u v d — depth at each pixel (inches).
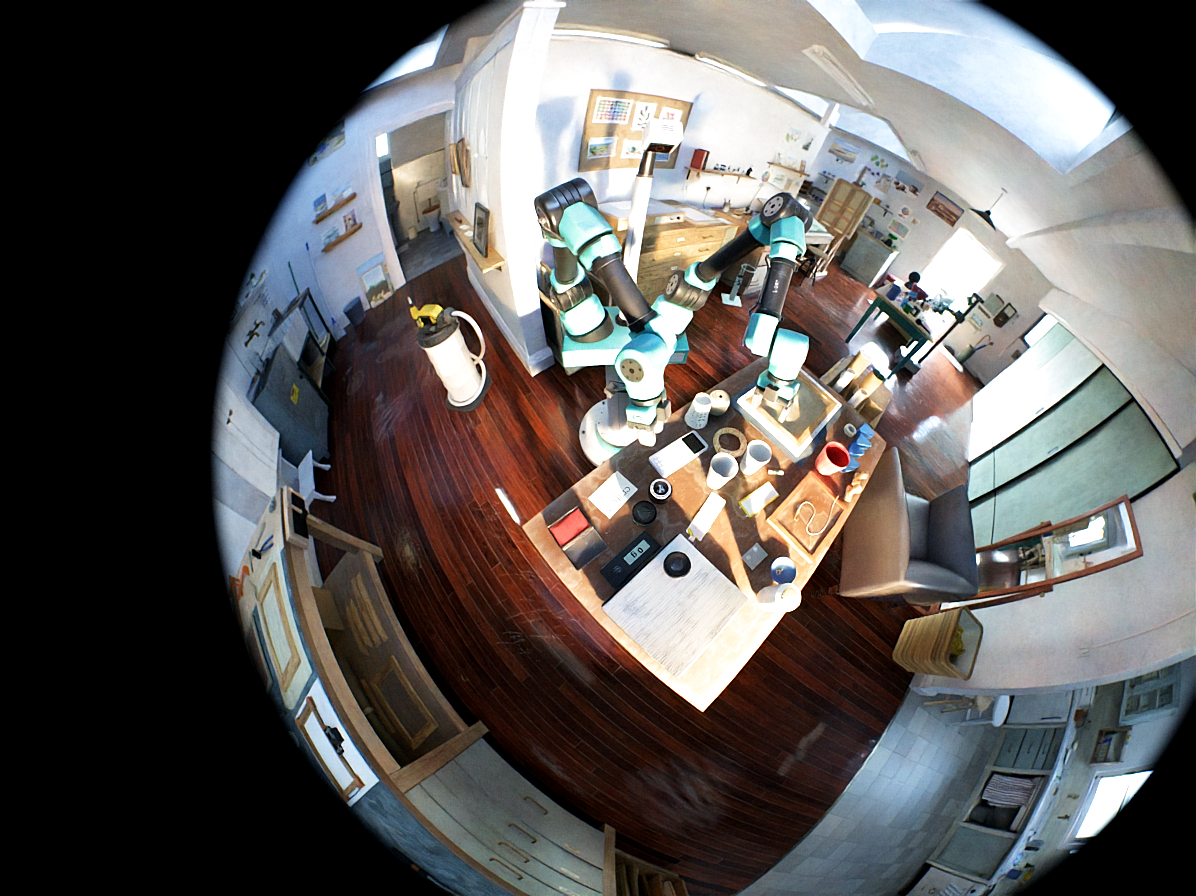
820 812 34.16
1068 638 25.63
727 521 34.02
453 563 40.96
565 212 13.93
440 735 17.78
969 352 168.66
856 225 122.93
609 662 44.42
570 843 13.22
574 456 61.38
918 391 125.71
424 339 35.70
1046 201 28.78
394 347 52.47
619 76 25.00
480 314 70.12
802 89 60.58
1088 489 40.58
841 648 58.50
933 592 41.69
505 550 47.04
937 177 100.44
